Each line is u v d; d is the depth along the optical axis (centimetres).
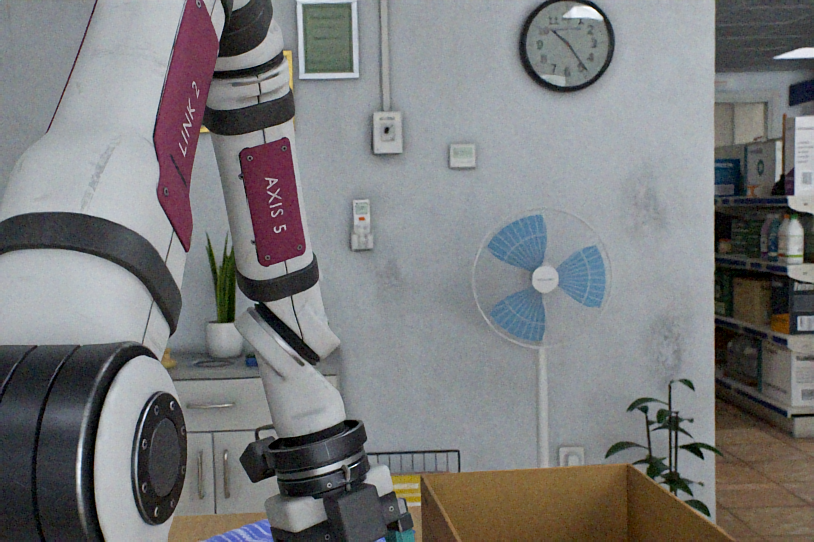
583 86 327.0
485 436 338.1
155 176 40.0
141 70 42.7
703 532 79.7
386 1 324.5
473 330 335.3
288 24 325.2
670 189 334.8
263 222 63.0
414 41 327.4
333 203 330.0
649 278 336.7
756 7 640.1
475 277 334.0
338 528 66.6
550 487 95.8
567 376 337.9
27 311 36.7
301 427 67.5
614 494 96.6
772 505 404.6
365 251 331.7
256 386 292.7
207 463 293.7
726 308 605.5
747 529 376.4
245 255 64.3
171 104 43.0
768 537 367.3
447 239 332.6
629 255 335.8
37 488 33.2
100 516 33.7
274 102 59.9
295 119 327.5
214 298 330.5
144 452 35.1
